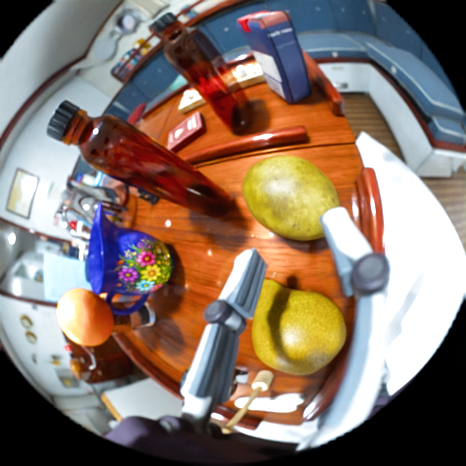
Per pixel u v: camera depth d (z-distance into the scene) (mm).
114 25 497
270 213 107
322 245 130
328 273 118
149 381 639
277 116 203
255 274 68
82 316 81
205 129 275
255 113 228
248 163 207
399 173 148
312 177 95
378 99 502
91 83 1210
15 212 556
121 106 1786
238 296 54
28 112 468
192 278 200
